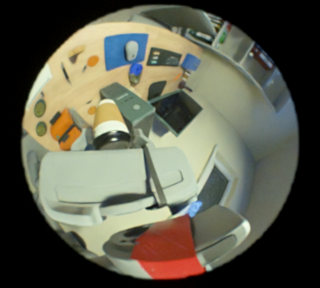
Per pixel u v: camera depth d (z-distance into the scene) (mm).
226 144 926
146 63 372
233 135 1074
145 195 70
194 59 496
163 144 709
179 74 717
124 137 117
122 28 91
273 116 442
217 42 347
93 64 174
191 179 105
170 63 474
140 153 100
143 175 84
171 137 756
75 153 61
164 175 97
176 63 515
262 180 626
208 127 951
